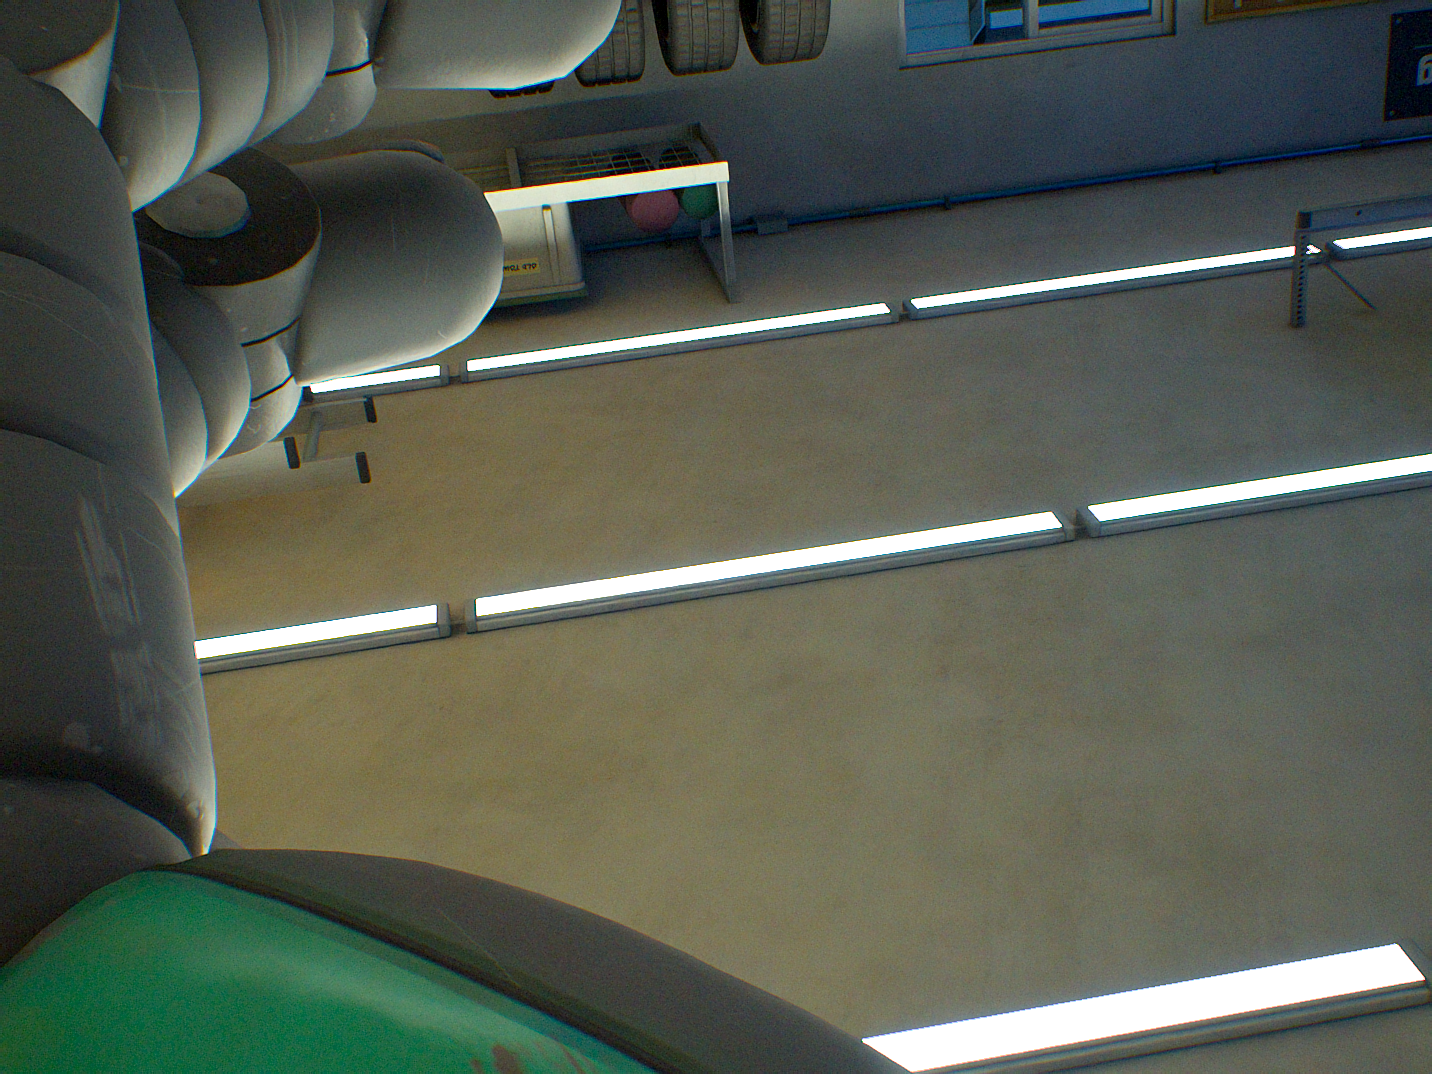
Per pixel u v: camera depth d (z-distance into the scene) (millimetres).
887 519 3619
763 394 4367
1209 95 5855
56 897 64
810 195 5800
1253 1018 2140
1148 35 5765
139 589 77
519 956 60
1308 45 5830
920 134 5766
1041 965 2301
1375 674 2879
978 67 5698
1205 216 5426
